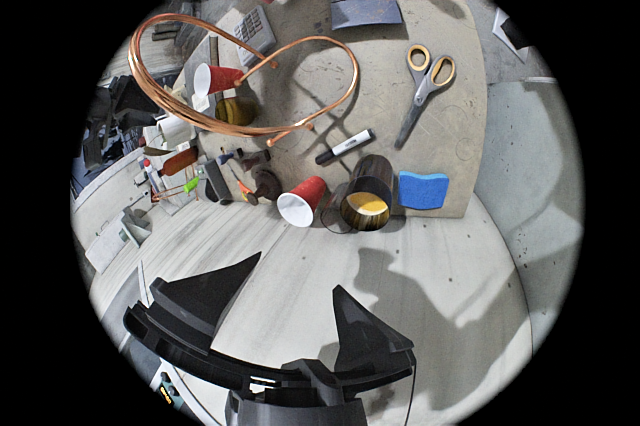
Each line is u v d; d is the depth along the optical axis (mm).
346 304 103
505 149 167
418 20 96
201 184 455
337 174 329
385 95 204
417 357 98
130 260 285
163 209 797
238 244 342
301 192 276
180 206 665
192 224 476
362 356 64
